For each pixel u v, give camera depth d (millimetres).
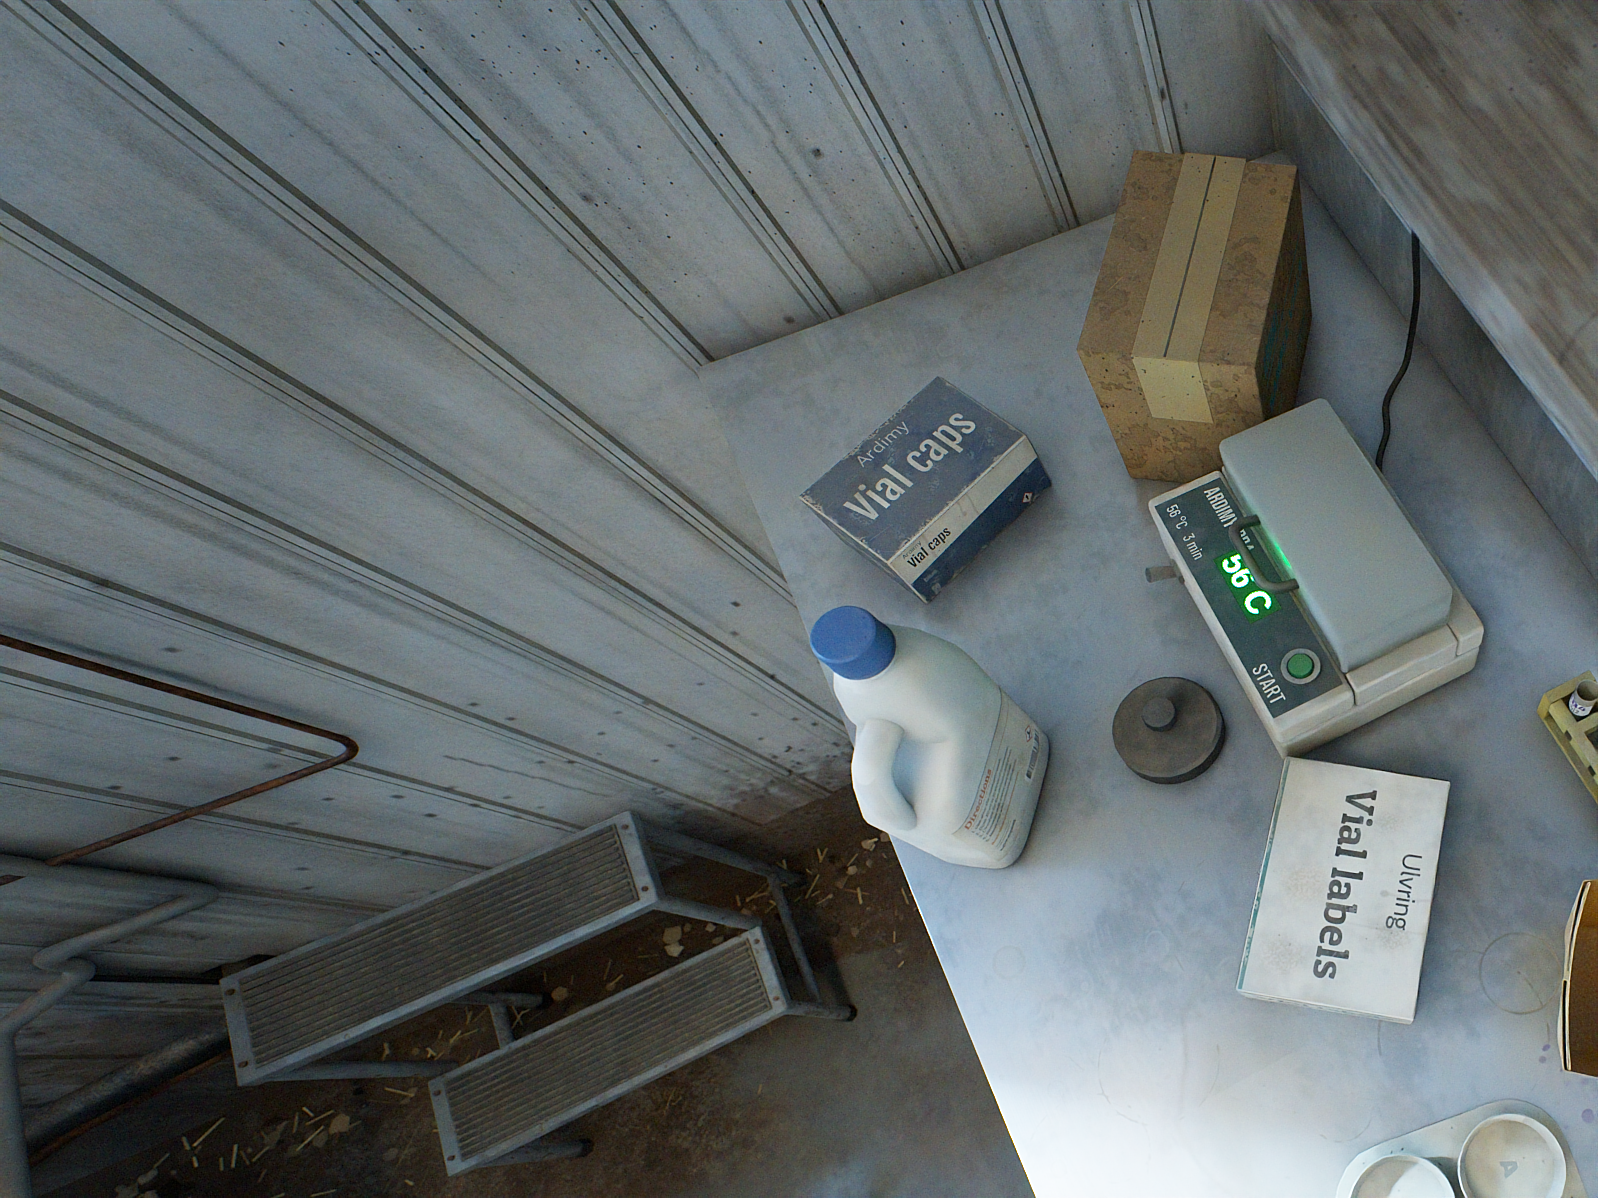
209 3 537
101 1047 1190
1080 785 662
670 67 633
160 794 925
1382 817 609
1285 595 627
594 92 627
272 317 655
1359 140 332
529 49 599
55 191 570
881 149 721
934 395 695
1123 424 680
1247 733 676
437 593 866
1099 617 705
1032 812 646
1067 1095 595
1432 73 327
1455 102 322
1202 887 640
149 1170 1409
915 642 499
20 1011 1026
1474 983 621
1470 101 323
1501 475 750
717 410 761
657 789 1236
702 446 859
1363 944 583
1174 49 767
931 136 734
